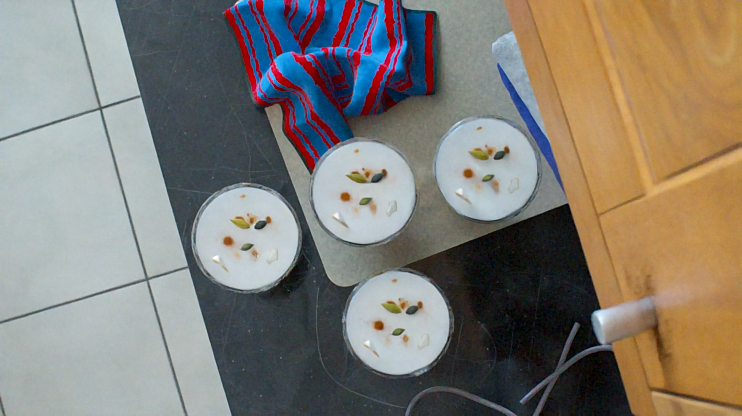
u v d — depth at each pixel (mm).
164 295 2027
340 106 1112
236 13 1125
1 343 2017
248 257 983
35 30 2075
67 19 2077
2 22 2076
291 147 1130
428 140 1131
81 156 2051
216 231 986
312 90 1087
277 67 1101
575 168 691
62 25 2076
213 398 2009
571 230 1126
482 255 1124
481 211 983
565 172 721
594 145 631
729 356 496
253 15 1128
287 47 1132
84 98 2062
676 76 484
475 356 1114
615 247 649
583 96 623
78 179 2047
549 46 665
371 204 984
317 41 1139
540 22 669
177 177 1131
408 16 1140
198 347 2018
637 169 564
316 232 1122
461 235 1122
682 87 480
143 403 2008
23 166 2050
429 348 976
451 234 1122
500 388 1111
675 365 590
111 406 2007
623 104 565
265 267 982
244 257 983
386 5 1114
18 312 2023
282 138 1131
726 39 416
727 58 420
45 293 2027
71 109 2060
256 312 1118
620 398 1110
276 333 1116
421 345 975
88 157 2051
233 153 1133
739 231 441
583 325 1117
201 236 985
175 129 1136
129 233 2038
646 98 535
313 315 1118
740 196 429
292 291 1120
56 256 2033
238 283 981
